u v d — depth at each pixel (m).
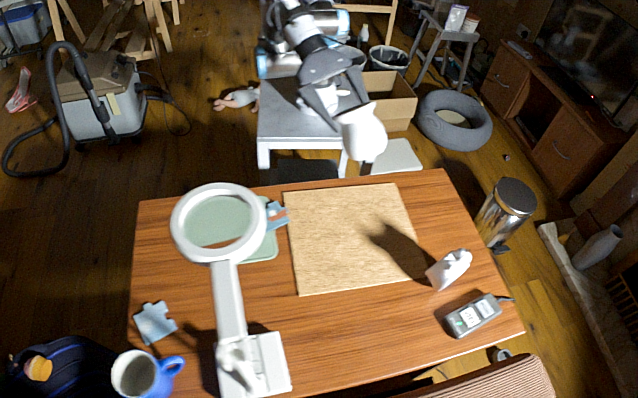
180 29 2.625
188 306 0.636
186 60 2.309
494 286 0.716
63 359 0.718
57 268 1.264
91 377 0.747
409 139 1.949
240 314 0.356
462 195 1.715
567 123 1.583
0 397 0.602
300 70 0.590
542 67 1.749
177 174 1.642
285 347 0.607
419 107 1.956
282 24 0.595
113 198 1.518
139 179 1.602
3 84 2.063
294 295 0.673
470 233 0.802
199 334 0.605
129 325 0.597
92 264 1.299
